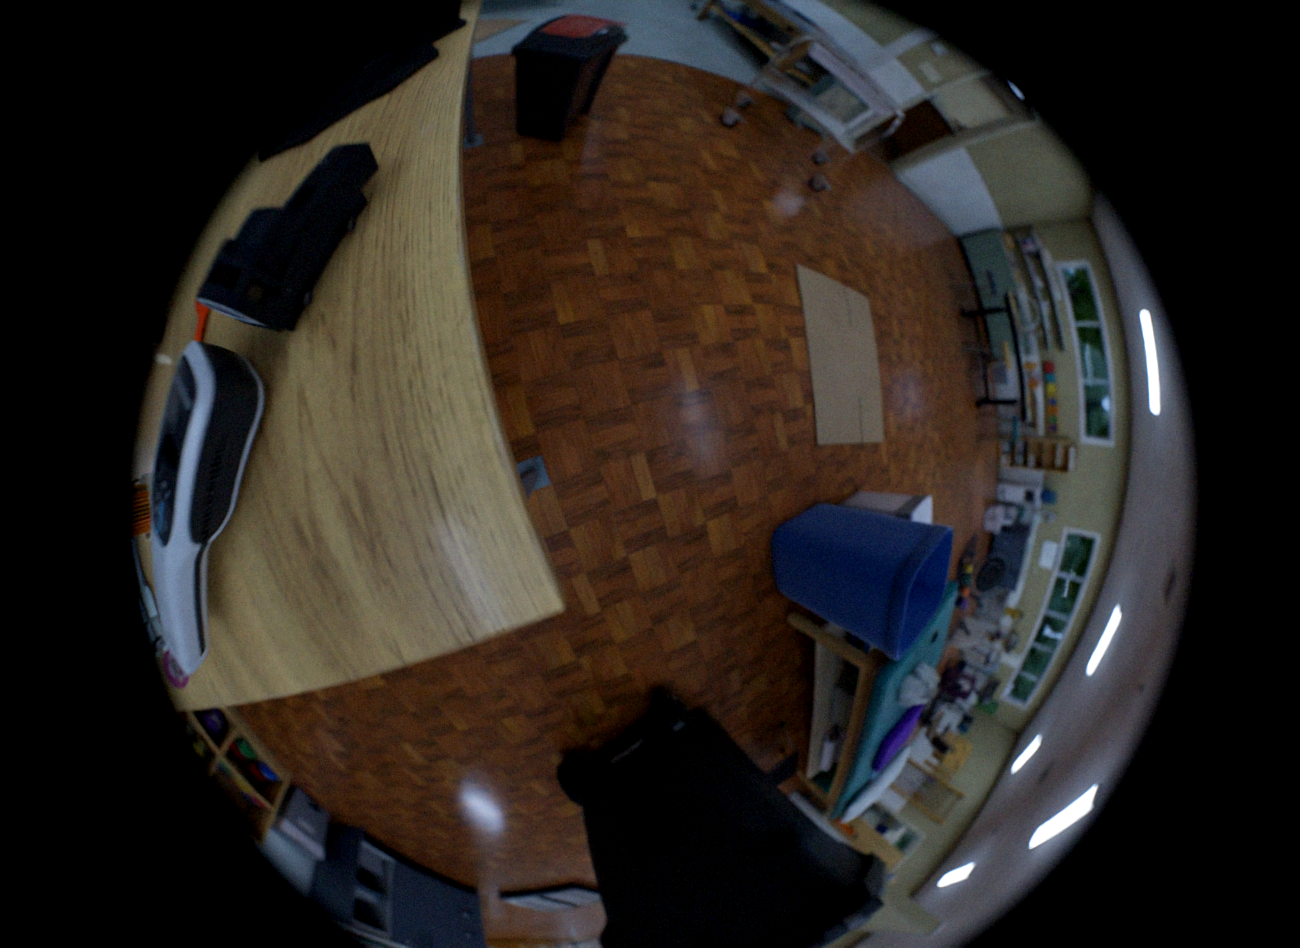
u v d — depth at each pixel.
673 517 1.022
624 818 0.664
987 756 3.028
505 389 0.762
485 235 0.633
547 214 0.691
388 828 0.596
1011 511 3.417
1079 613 1.948
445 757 0.776
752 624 1.247
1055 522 2.624
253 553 0.069
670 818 0.622
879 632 0.756
